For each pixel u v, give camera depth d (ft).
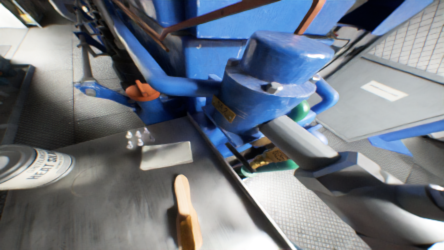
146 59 0.552
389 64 3.235
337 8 1.110
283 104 0.347
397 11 1.489
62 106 4.190
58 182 0.720
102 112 4.254
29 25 8.425
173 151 0.871
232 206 0.760
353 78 3.925
